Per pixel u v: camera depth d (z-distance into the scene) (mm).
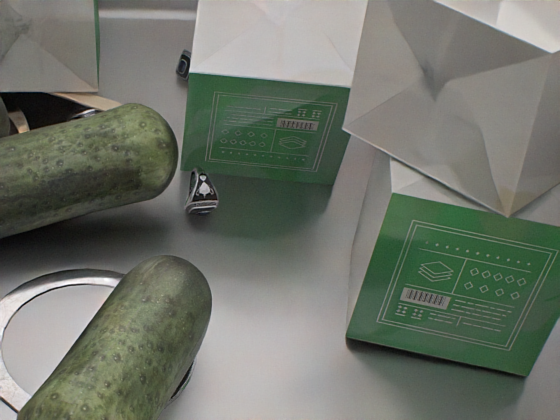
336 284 581
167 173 585
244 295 570
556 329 566
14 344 533
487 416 518
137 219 611
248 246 599
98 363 459
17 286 564
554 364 547
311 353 542
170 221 611
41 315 549
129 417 450
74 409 438
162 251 592
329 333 553
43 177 563
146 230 604
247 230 610
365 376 533
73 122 583
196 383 522
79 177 568
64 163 566
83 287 567
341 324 559
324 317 562
